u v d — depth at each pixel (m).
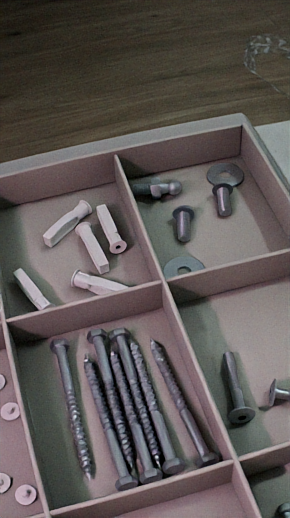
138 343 0.376
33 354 0.368
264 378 0.367
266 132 1.632
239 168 0.467
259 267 0.394
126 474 0.320
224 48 1.908
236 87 1.783
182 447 0.339
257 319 0.391
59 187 0.440
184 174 0.463
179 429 0.345
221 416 0.351
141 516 0.315
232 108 1.722
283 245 0.427
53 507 0.309
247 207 0.446
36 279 0.400
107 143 0.485
